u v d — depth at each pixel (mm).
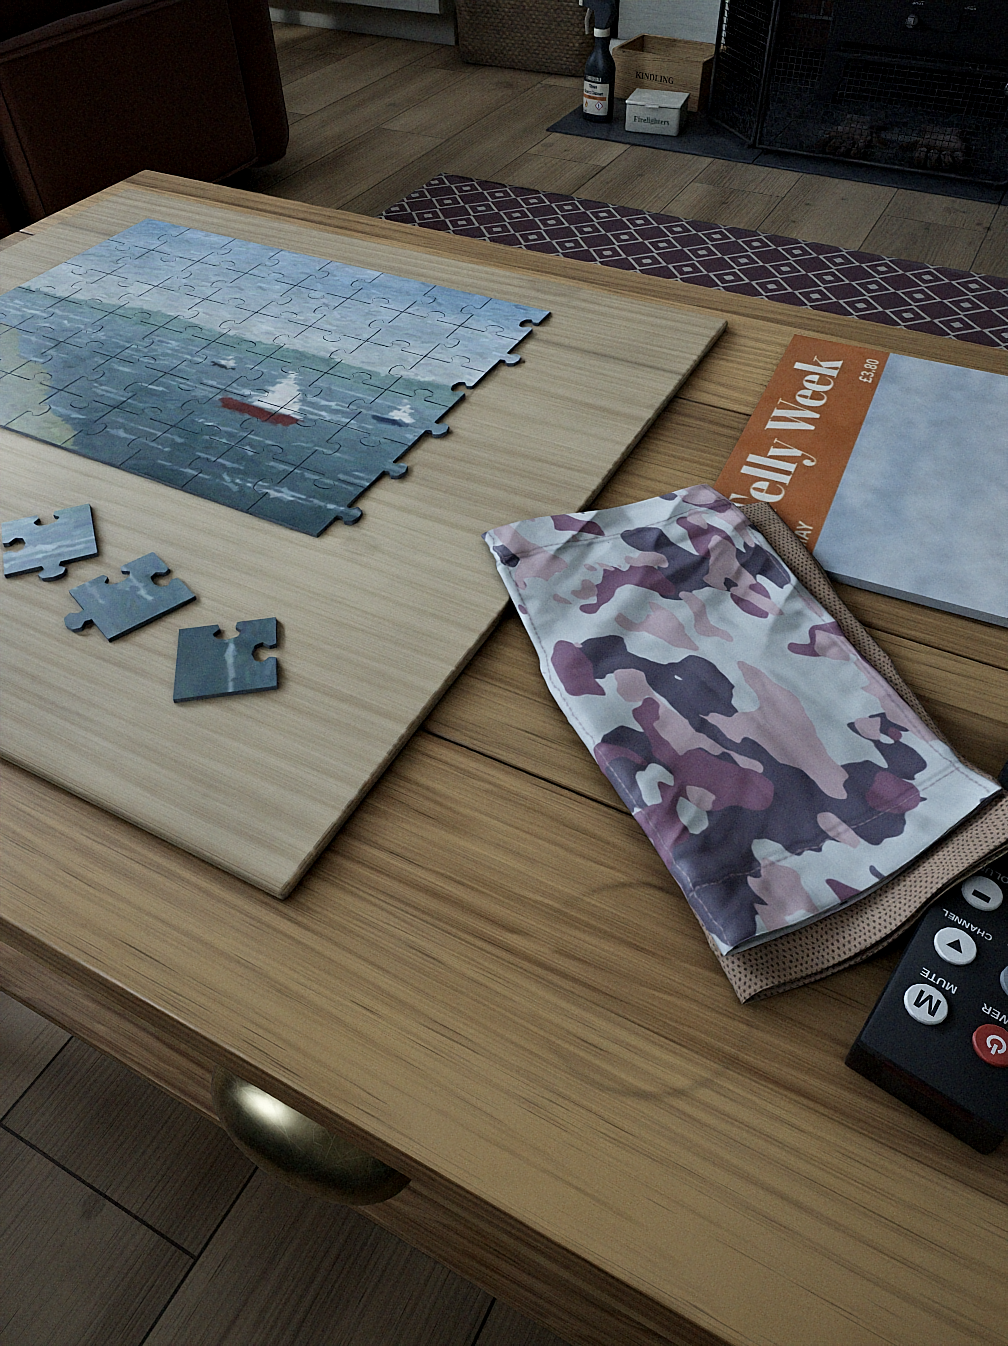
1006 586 433
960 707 392
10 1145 709
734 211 1849
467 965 318
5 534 465
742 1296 253
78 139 1492
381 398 544
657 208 1864
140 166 1608
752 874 328
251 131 1804
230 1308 637
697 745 369
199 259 672
